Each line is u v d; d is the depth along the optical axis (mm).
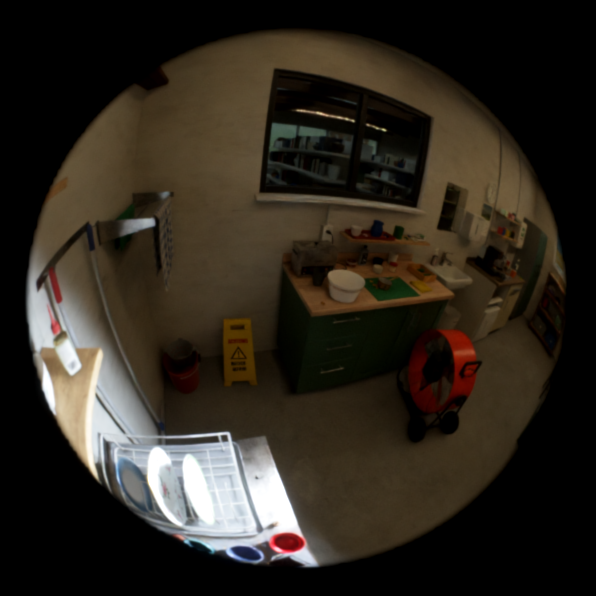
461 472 1273
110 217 918
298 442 1597
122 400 895
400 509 1105
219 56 899
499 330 3003
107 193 835
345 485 1319
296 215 1733
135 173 1208
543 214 2535
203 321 1966
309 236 1854
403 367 2311
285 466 1425
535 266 2724
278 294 2051
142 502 370
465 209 2176
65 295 525
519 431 1412
